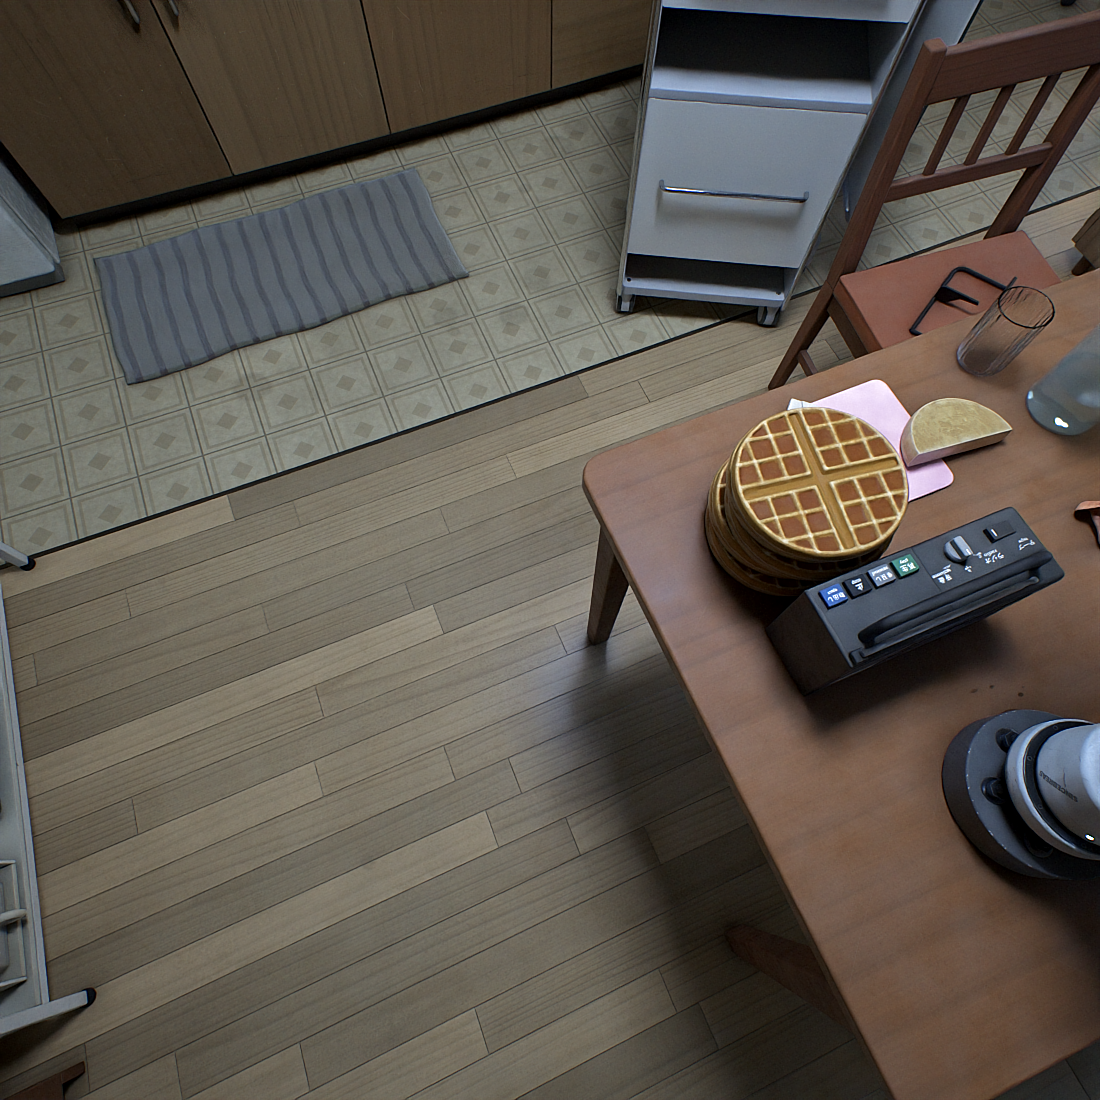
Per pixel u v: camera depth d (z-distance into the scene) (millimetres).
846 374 945
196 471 1675
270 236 1956
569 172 2075
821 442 728
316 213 1989
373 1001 1259
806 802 732
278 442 1708
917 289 1351
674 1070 1224
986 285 1355
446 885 1331
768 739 757
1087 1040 657
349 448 1704
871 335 1319
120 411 1738
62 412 1735
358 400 1758
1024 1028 659
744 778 741
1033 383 940
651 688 1479
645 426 1735
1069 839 625
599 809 1385
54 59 1577
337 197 2012
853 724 764
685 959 1287
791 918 1315
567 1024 1248
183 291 1879
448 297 1889
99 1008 1256
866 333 1330
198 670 1488
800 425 739
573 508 1644
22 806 1264
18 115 1639
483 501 1650
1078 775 593
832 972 675
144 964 1281
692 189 1466
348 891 1326
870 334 1321
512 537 1614
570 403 1760
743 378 1793
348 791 1395
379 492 1657
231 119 1812
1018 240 1399
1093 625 810
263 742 1431
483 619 1536
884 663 790
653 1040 1240
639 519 858
